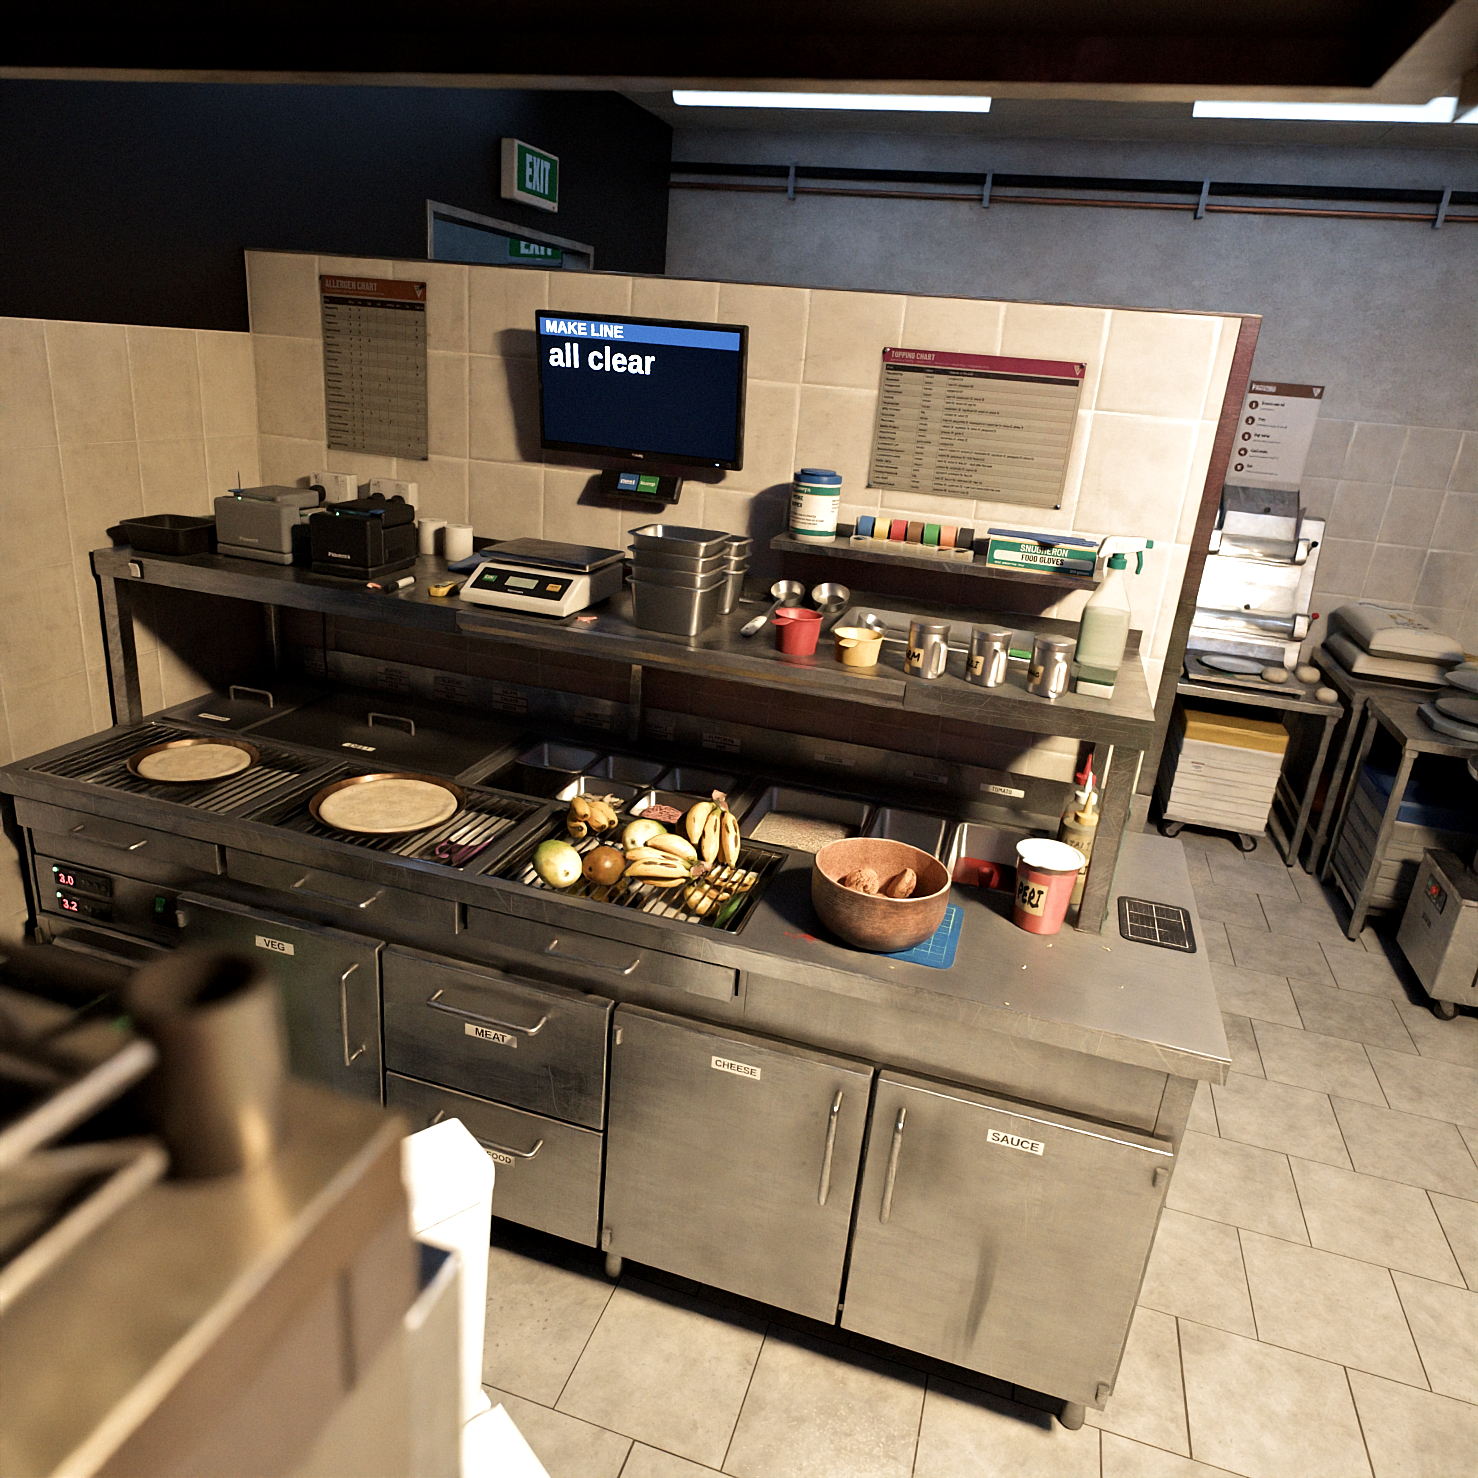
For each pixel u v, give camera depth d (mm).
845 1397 2018
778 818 2465
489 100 3584
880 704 1931
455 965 2017
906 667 1950
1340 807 4709
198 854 2129
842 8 766
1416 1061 3221
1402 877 3846
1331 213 4371
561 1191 2092
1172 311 2102
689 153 5091
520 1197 2130
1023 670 2042
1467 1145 2868
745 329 2257
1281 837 4797
